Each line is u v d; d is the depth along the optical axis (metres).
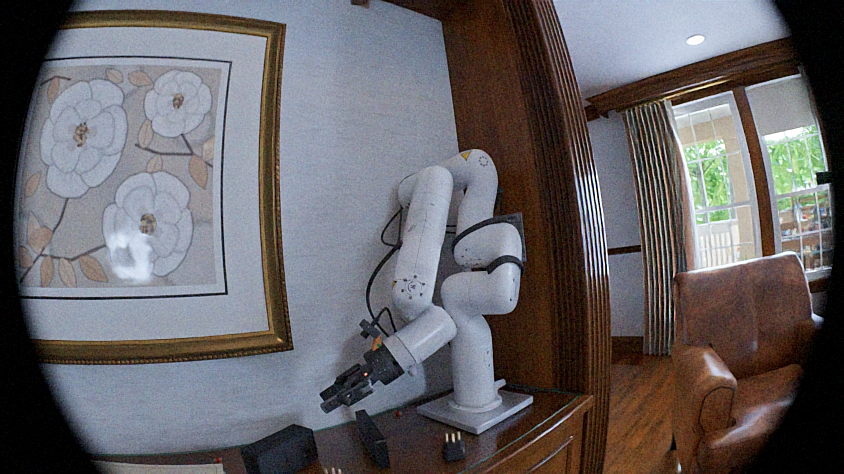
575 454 0.725
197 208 0.625
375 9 0.993
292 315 0.740
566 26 1.952
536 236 0.897
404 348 0.649
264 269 0.690
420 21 1.102
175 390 0.548
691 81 2.327
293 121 0.801
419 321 0.683
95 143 0.488
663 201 2.696
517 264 0.776
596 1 1.658
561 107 0.829
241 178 0.688
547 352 0.860
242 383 0.643
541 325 0.879
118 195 0.519
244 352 0.627
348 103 0.898
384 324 0.876
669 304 2.600
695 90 2.441
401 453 0.613
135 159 0.547
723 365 0.898
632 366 2.601
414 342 0.656
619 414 1.839
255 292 0.676
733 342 1.086
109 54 0.499
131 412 0.471
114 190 0.514
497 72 0.981
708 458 0.666
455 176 0.884
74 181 0.453
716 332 1.155
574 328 0.809
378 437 0.565
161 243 0.570
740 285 1.187
